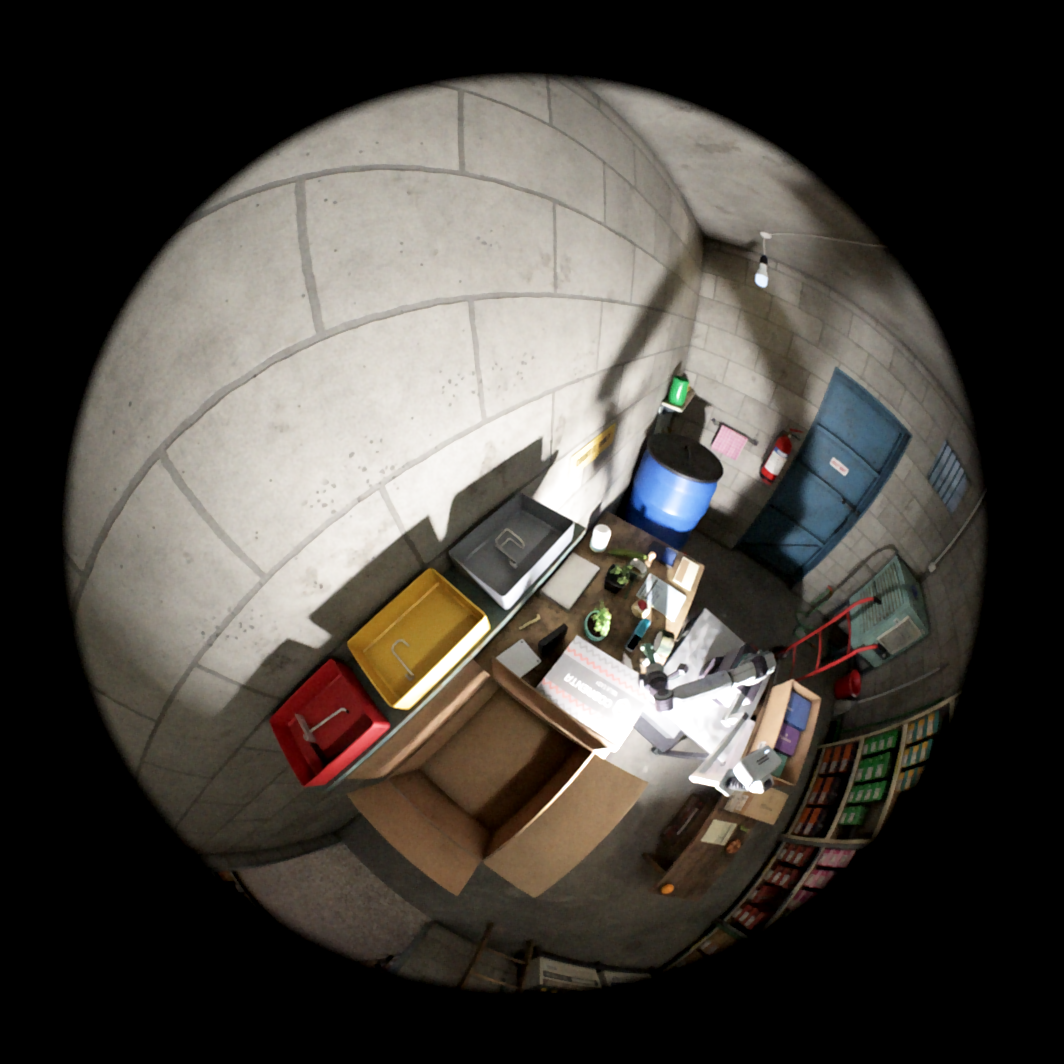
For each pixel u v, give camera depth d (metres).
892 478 0.581
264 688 0.249
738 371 1.273
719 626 1.013
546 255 0.284
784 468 1.412
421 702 0.368
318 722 0.311
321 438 0.227
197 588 0.138
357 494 0.302
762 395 1.245
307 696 0.323
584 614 1.044
